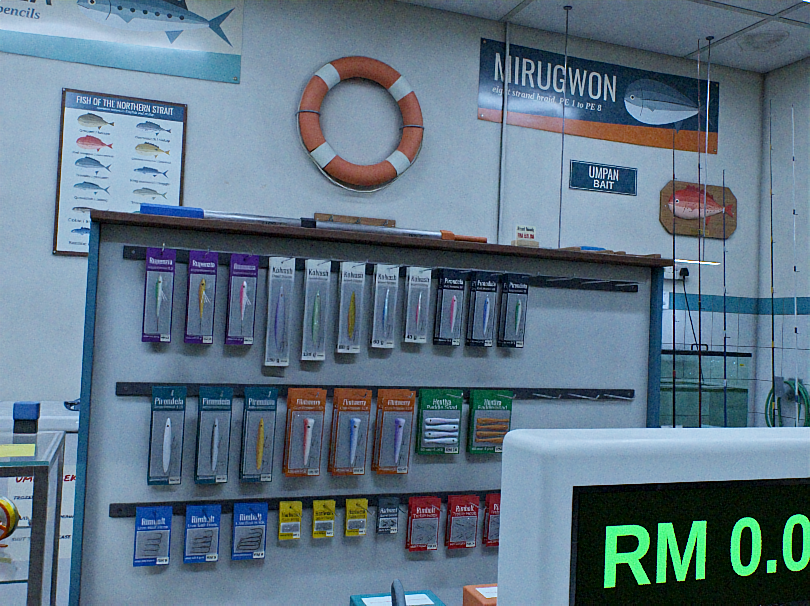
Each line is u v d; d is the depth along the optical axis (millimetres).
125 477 1680
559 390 2053
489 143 4085
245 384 1765
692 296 4530
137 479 1689
